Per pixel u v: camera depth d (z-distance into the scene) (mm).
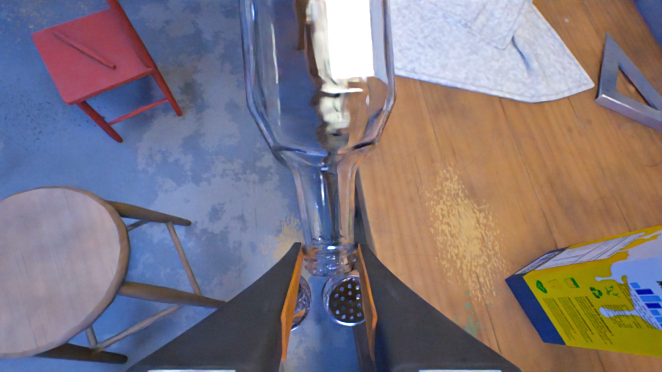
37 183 1278
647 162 556
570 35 643
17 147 1317
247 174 1401
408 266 440
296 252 141
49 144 1337
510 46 605
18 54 1461
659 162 559
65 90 1087
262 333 84
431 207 475
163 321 1167
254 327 86
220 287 1230
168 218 1094
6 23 1509
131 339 1135
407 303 100
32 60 1460
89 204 683
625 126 578
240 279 1249
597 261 321
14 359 1074
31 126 1354
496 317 431
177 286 1213
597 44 644
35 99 1397
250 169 1411
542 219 491
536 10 650
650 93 601
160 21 1623
